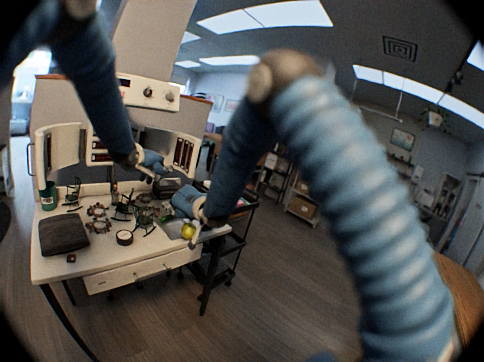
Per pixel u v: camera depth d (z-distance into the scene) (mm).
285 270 1928
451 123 2507
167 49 1099
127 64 956
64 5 70
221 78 6919
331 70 3092
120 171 1244
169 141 1042
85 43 138
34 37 61
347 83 3885
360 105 4627
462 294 502
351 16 1496
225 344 1007
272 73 199
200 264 1383
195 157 979
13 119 2716
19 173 1675
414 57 1558
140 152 522
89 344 636
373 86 3313
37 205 543
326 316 1390
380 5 1060
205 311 1230
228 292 1473
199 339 994
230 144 322
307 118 183
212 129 7295
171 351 848
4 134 1081
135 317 977
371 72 2721
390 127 4163
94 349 626
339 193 167
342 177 161
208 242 1286
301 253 2307
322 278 1908
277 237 2544
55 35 92
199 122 1606
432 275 115
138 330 897
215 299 1366
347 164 158
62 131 593
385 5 1018
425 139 3544
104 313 889
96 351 622
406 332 110
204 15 2453
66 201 629
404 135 3923
